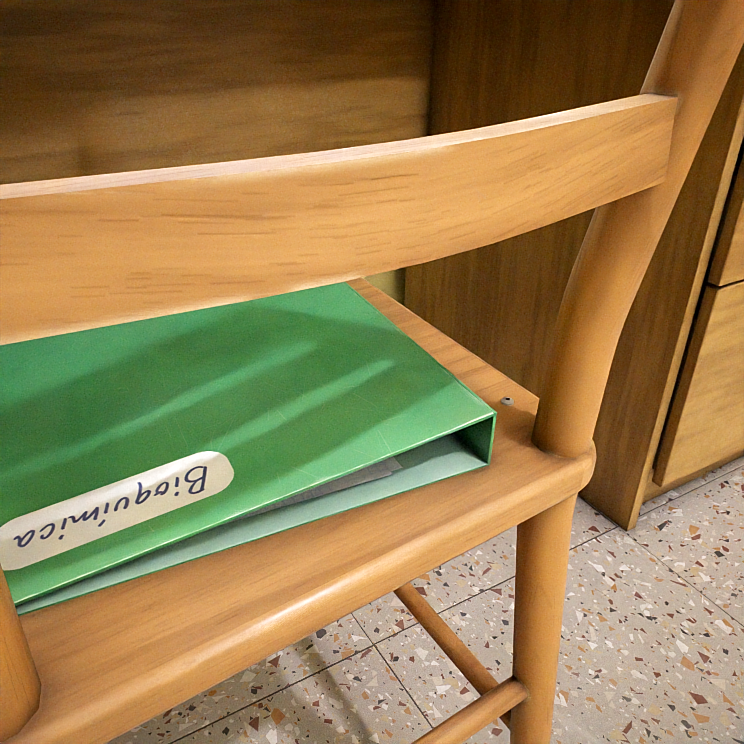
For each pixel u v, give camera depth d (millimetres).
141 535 323
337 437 370
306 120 1048
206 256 186
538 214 250
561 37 881
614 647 832
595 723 750
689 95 285
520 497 375
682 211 796
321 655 816
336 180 194
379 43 1052
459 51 1050
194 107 958
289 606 309
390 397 395
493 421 379
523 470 391
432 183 212
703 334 836
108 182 171
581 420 388
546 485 385
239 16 936
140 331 483
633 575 929
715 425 951
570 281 357
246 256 191
